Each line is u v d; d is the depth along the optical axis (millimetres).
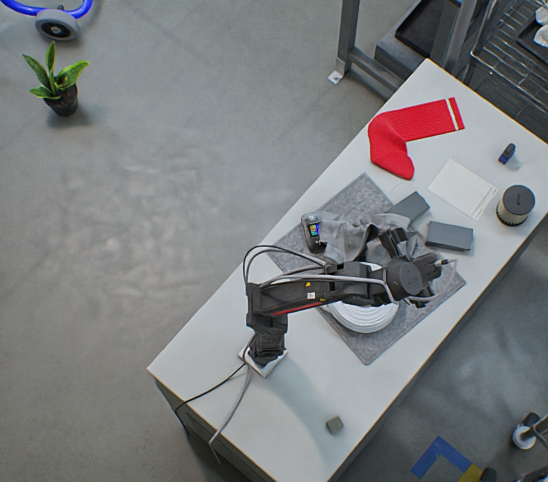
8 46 3549
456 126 2614
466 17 2468
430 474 3068
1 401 3156
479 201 2552
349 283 1847
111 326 3227
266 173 3385
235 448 2424
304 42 3538
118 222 3337
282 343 2285
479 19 3273
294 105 3462
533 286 3249
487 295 3096
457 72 3320
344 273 1856
